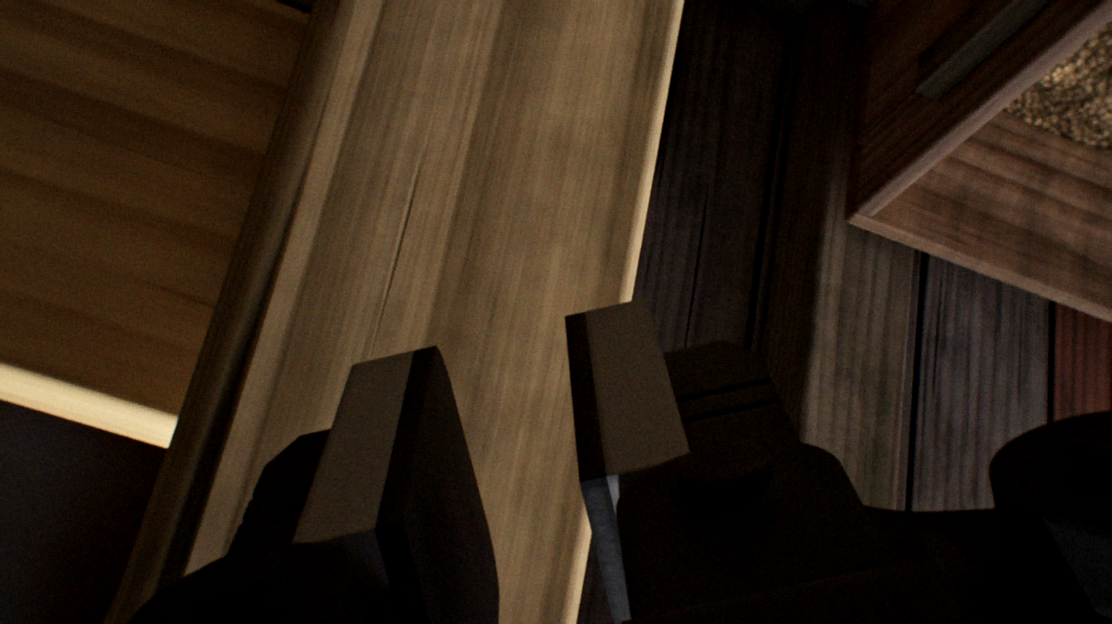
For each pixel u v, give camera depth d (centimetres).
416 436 10.3
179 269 20.8
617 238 18.6
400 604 9.1
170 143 21.5
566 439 17.3
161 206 21.1
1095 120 109.7
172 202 21.1
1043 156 110.4
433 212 17.8
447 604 10.0
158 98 21.7
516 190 18.4
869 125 104.2
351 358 16.7
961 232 104.6
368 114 18.1
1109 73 105.6
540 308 17.8
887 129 101.3
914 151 96.4
